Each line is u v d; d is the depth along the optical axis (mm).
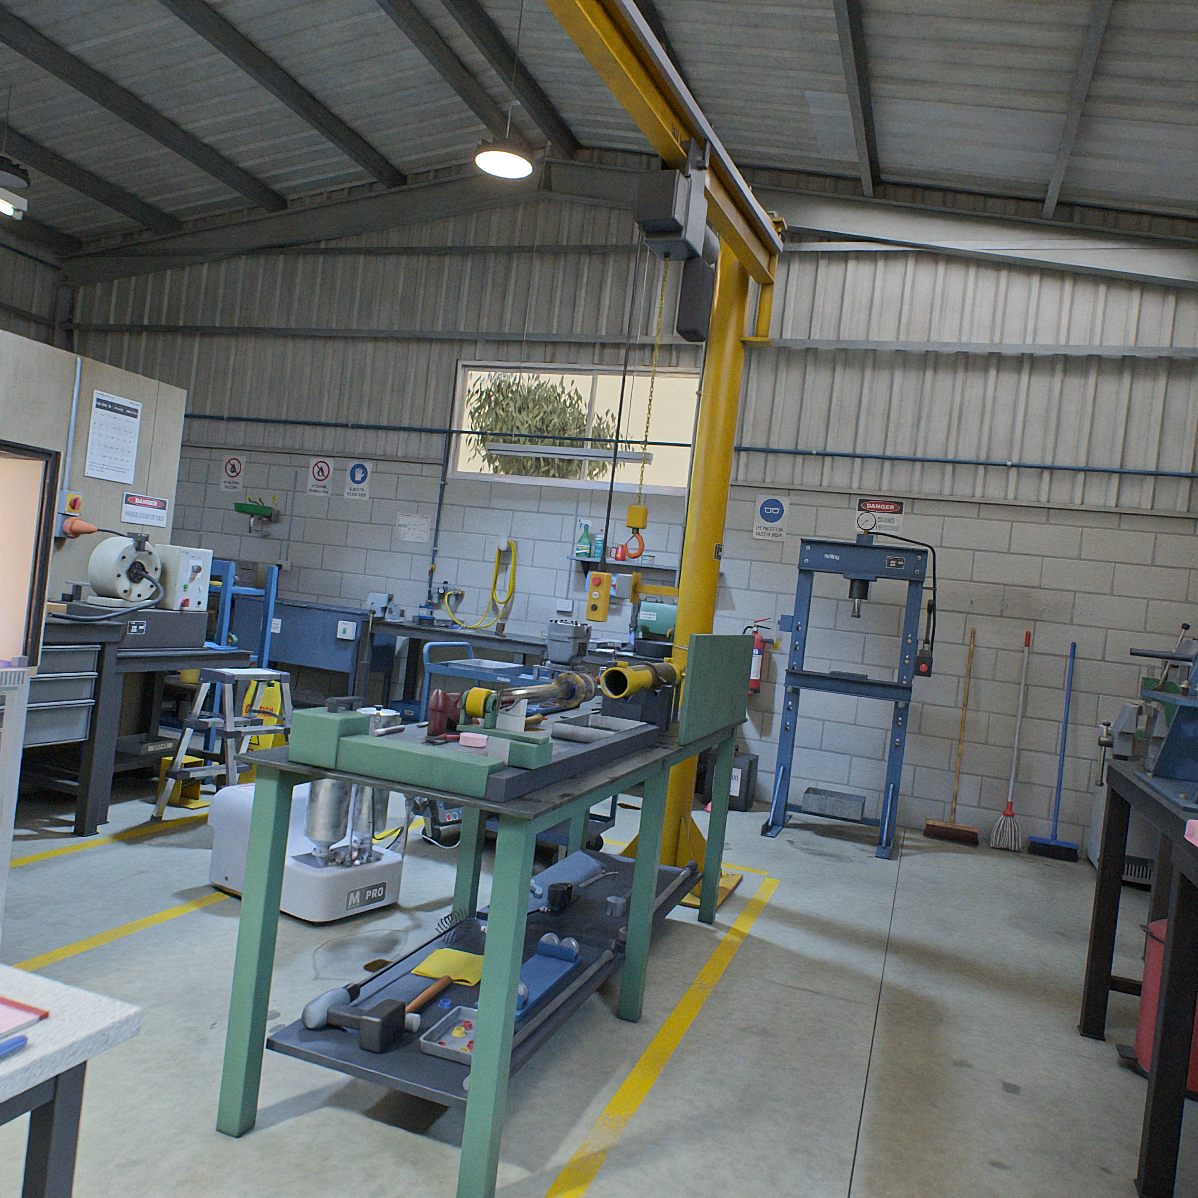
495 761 1936
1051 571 5939
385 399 7476
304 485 7714
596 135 6809
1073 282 5943
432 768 1933
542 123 6405
